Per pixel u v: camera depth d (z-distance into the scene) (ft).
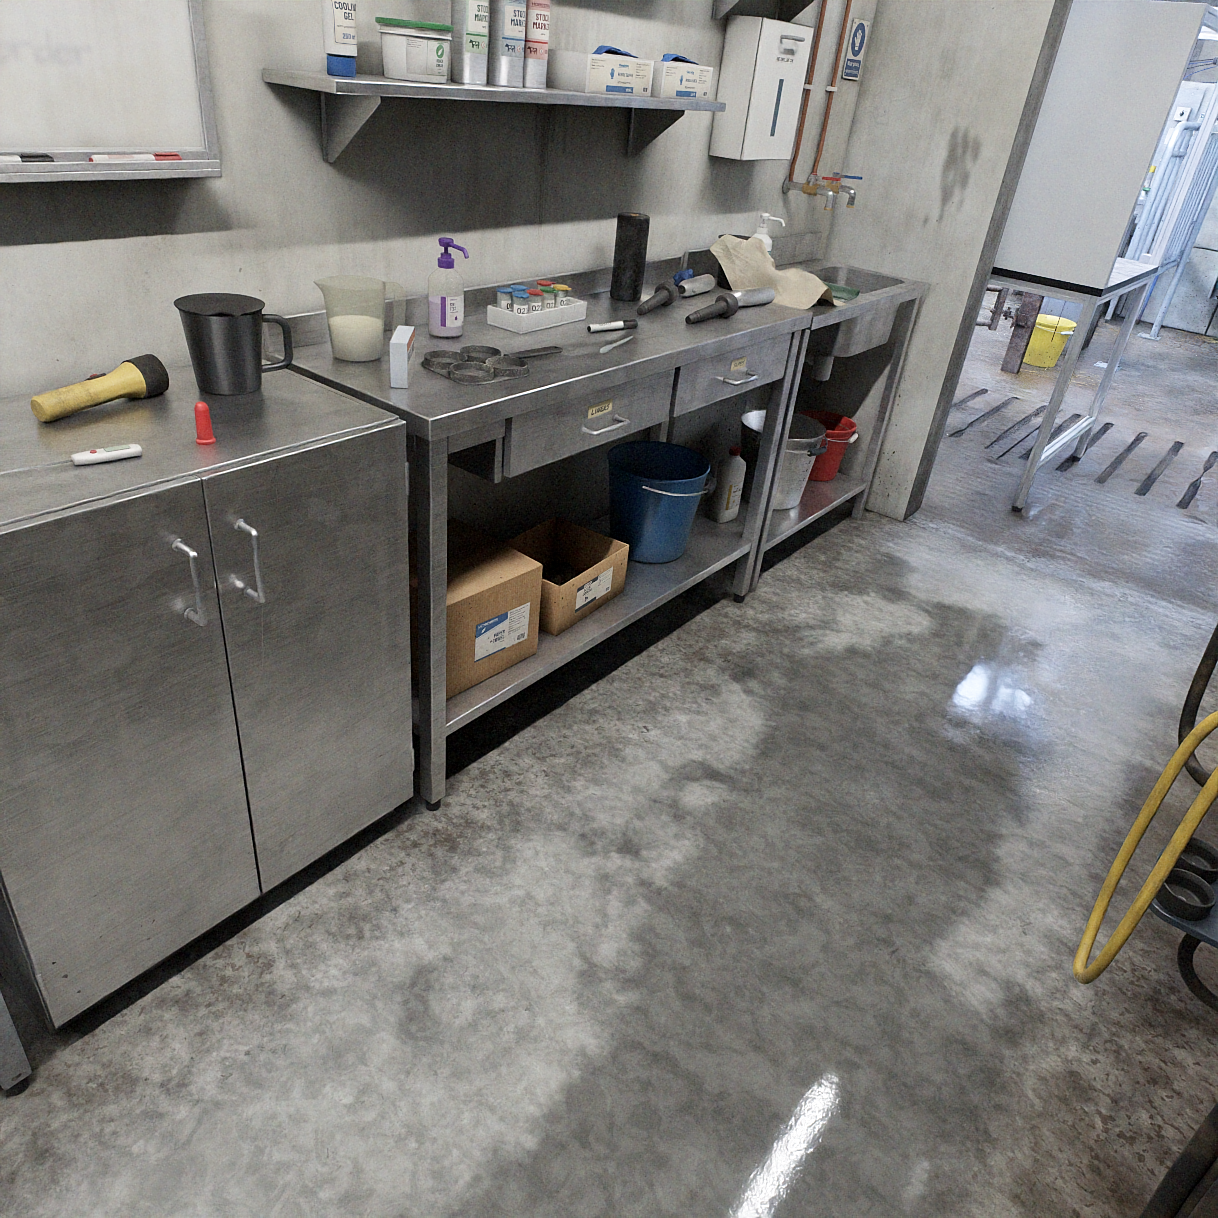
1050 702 8.473
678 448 8.699
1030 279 11.175
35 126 4.206
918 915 6.139
